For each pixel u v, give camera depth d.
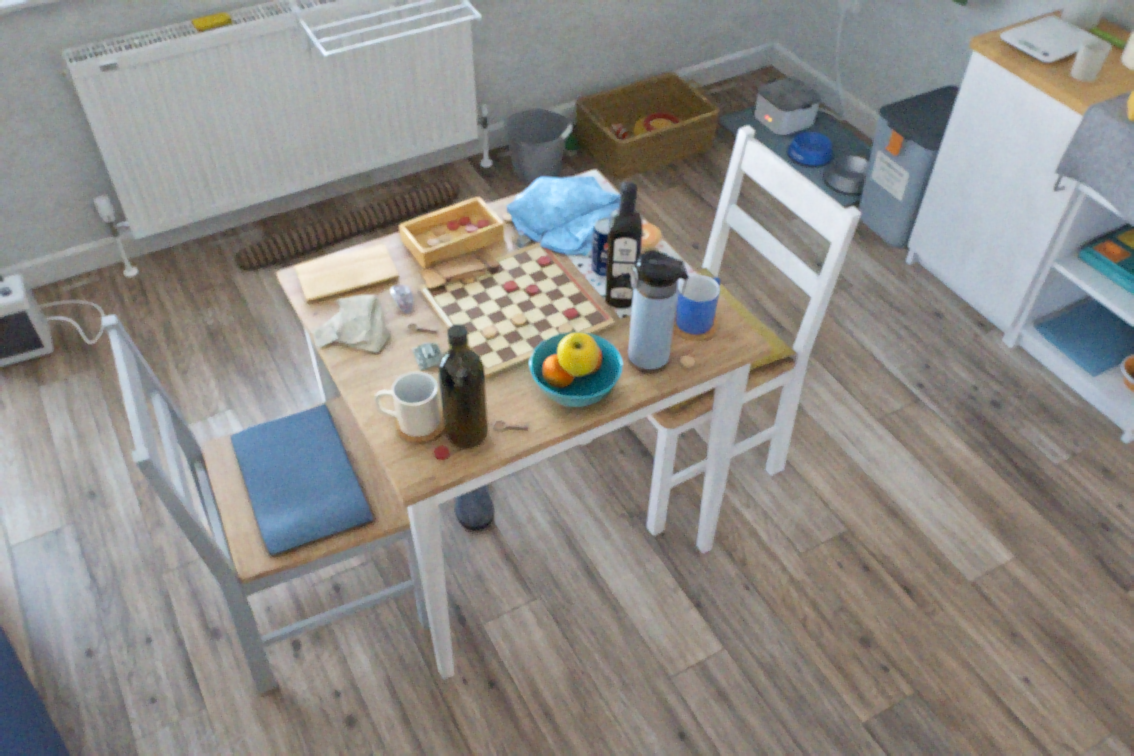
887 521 2.616
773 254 2.351
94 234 3.220
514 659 2.344
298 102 3.117
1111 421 2.855
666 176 3.651
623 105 3.808
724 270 3.296
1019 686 2.304
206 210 3.205
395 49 3.157
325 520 2.028
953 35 3.323
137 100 2.864
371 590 2.468
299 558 2.000
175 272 3.277
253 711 2.254
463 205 2.245
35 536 2.572
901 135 3.109
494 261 2.148
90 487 2.680
